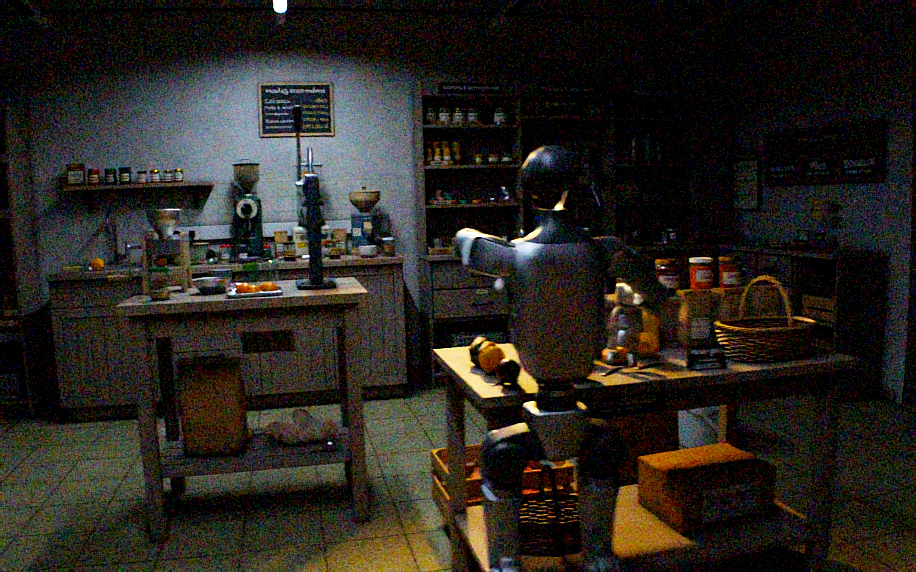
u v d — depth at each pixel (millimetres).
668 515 2084
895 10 3793
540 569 1869
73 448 3650
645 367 1902
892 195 3945
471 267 1502
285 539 2602
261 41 4647
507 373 1736
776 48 4862
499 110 4839
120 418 4197
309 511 2850
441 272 4671
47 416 4255
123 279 2805
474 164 5025
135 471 3315
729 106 5459
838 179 4319
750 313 2178
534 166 1457
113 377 4103
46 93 4381
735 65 5355
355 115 4839
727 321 2038
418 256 4978
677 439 2649
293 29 4684
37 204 4444
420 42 4880
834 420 1938
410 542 2562
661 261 2248
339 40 4758
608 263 1514
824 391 1935
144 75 4506
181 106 4581
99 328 4055
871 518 2544
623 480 2617
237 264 4195
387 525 2708
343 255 4690
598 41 5163
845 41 4206
